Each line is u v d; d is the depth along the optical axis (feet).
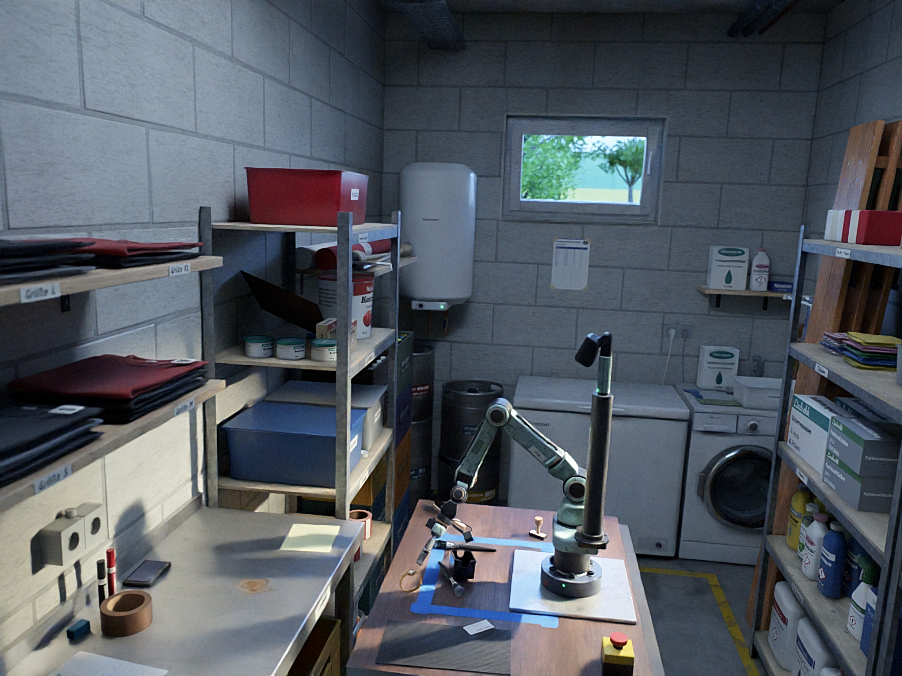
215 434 7.179
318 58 9.918
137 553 6.017
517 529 7.716
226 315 7.544
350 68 11.465
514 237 13.888
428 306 12.953
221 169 7.225
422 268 12.791
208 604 5.441
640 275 13.684
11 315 4.504
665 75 13.005
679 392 13.380
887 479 7.118
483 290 14.152
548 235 13.792
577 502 6.373
